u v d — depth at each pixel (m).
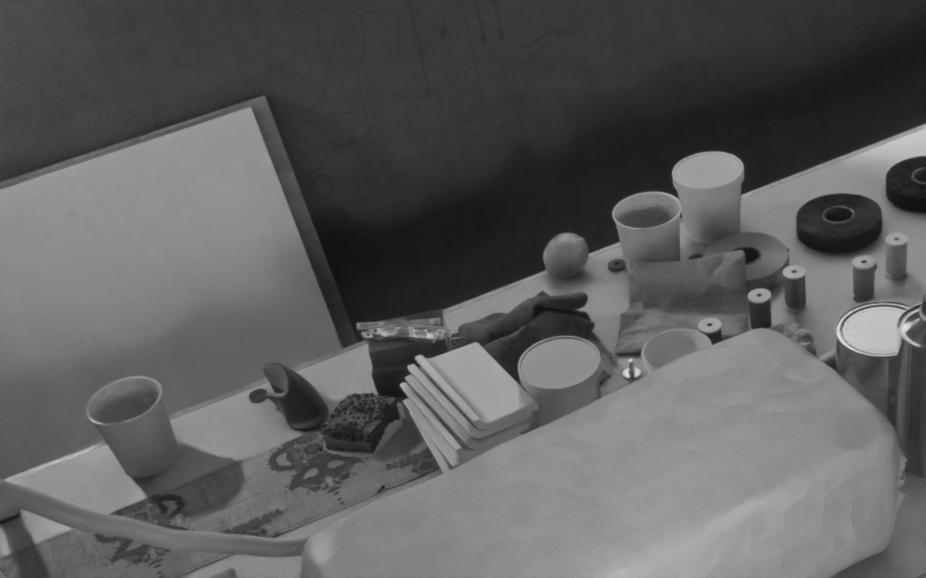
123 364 2.216
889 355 1.530
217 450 1.765
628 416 1.402
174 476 1.737
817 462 1.325
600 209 2.649
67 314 2.165
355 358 1.876
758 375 1.423
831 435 1.344
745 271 1.862
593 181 2.604
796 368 1.422
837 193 1.979
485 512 1.322
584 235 2.668
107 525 1.382
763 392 1.404
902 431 1.533
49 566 1.640
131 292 2.191
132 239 2.171
